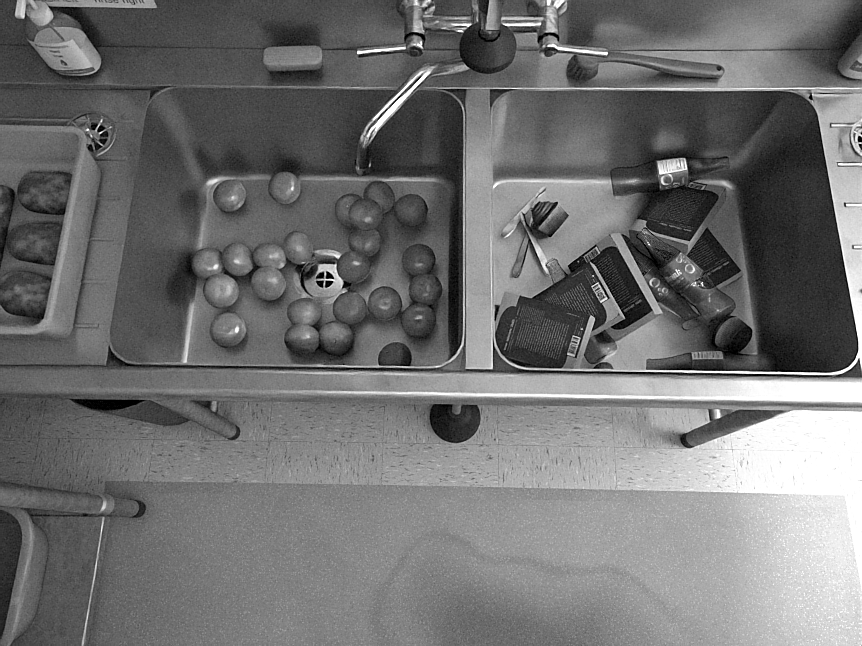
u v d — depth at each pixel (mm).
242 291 1337
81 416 1897
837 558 1753
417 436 1866
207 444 1868
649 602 1727
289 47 1137
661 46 1156
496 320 1267
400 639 1709
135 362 1011
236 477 1839
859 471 1822
